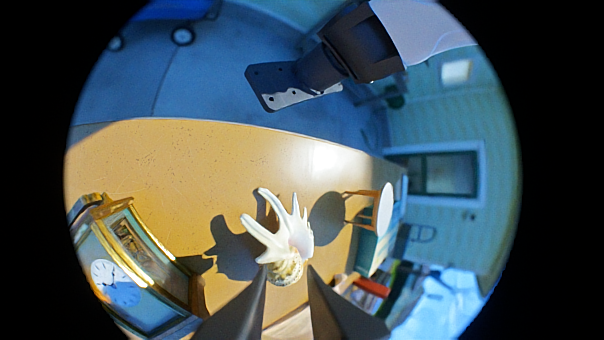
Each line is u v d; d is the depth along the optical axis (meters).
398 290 6.930
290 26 0.806
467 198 1.053
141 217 0.070
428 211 1.684
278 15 0.660
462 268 0.846
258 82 0.127
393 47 0.063
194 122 0.101
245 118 0.833
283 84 0.146
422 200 1.796
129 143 0.062
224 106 0.741
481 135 0.748
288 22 0.750
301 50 1.123
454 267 0.995
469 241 0.887
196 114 0.639
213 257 0.111
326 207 0.210
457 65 0.551
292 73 0.154
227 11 0.518
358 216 0.272
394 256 0.648
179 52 0.472
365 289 0.261
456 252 1.059
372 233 0.268
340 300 0.050
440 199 1.496
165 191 0.087
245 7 0.521
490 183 0.663
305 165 0.182
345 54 0.091
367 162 0.304
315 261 0.200
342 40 0.076
